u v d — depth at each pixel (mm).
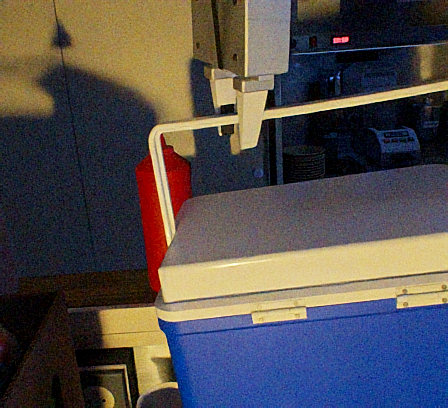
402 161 1903
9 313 614
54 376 565
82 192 1646
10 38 1492
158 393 688
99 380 694
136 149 1603
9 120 1569
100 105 1558
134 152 1606
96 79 1533
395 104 2144
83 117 1569
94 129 1581
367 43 1746
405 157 1886
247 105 462
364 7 2020
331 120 1999
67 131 1582
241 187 1647
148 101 1556
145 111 1565
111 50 1507
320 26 2041
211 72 499
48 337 542
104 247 1709
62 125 1576
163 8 1471
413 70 2101
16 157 1606
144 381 773
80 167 1620
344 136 2185
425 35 1740
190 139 1595
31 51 1504
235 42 429
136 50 1507
